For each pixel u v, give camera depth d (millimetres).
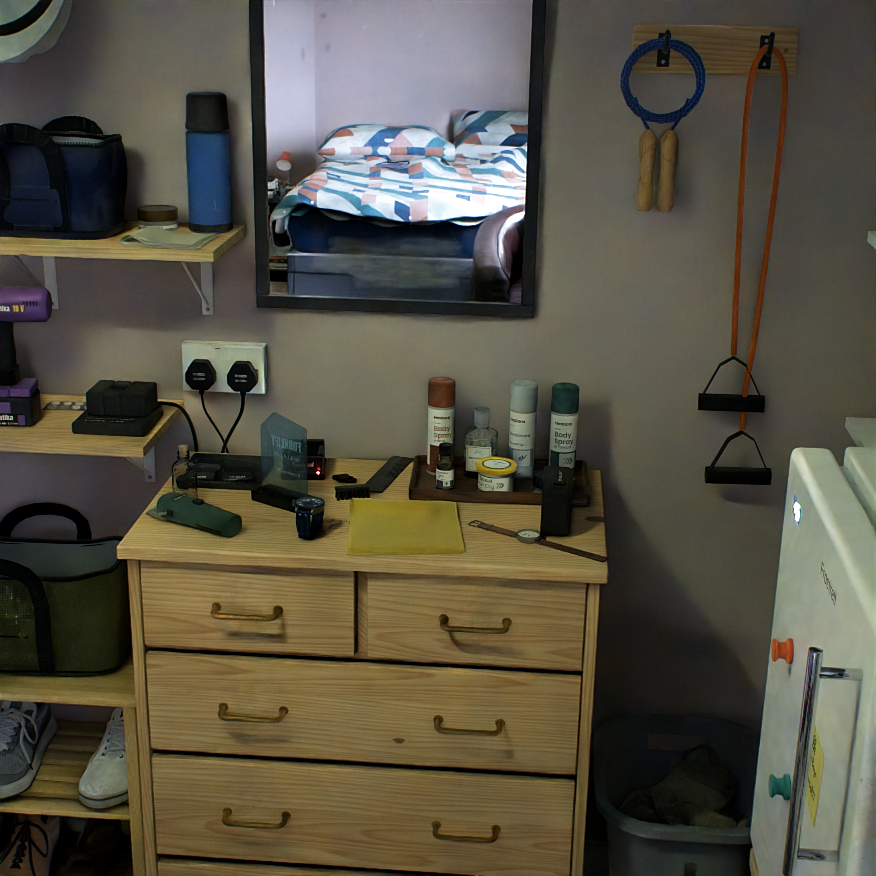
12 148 2171
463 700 2130
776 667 1472
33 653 2347
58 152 2142
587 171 2285
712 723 2551
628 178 2283
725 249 2308
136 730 2336
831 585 1217
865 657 1081
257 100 2273
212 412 2479
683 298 2341
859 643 1103
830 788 1185
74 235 2203
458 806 2193
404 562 2046
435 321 2390
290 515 2205
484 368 2410
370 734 2164
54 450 2246
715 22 2193
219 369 2418
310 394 2453
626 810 2527
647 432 2423
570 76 2238
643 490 2459
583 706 2117
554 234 2324
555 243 2329
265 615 2111
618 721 2547
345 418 2462
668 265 2325
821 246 2293
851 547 1192
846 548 1192
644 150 2208
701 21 2194
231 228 2301
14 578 2277
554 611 2068
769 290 2324
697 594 2515
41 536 2589
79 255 2166
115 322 2439
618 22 2205
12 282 2431
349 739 2170
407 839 2221
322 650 2123
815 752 1248
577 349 2385
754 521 2460
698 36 2186
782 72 2152
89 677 2384
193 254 2150
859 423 2320
